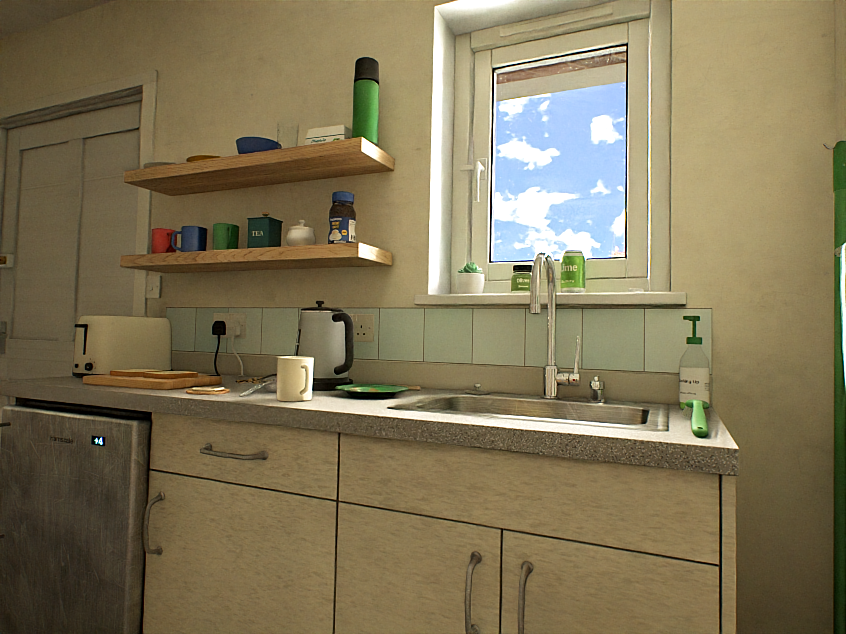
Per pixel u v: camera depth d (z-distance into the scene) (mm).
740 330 1293
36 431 1456
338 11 1803
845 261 890
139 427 1317
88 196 2379
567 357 1448
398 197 1680
